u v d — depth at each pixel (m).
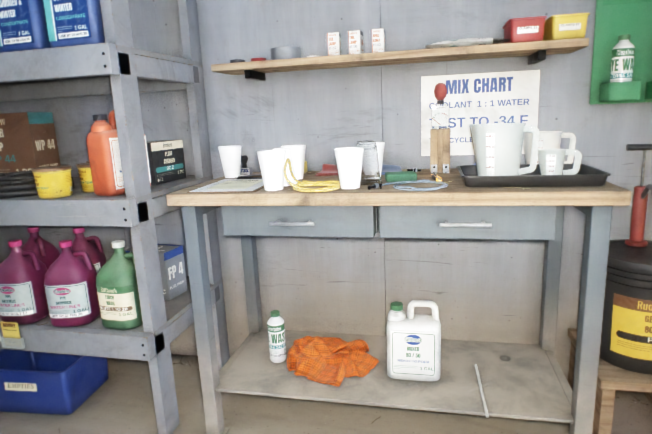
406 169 1.843
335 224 1.421
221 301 2.128
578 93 1.671
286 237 2.031
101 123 1.520
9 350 2.029
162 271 1.862
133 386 2.043
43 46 1.462
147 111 2.045
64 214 1.534
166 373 1.685
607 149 1.690
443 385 1.603
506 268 1.858
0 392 1.864
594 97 1.652
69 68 1.417
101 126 1.514
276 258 2.063
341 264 2.004
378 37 1.639
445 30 1.721
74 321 1.662
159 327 1.641
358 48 1.659
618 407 1.755
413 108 1.804
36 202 1.548
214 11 1.888
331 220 1.421
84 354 1.642
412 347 1.605
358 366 1.728
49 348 1.671
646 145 1.550
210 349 1.609
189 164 2.056
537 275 1.838
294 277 2.064
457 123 1.776
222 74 1.937
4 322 1.682
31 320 1.706
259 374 1.723
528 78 1.691
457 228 1.345
